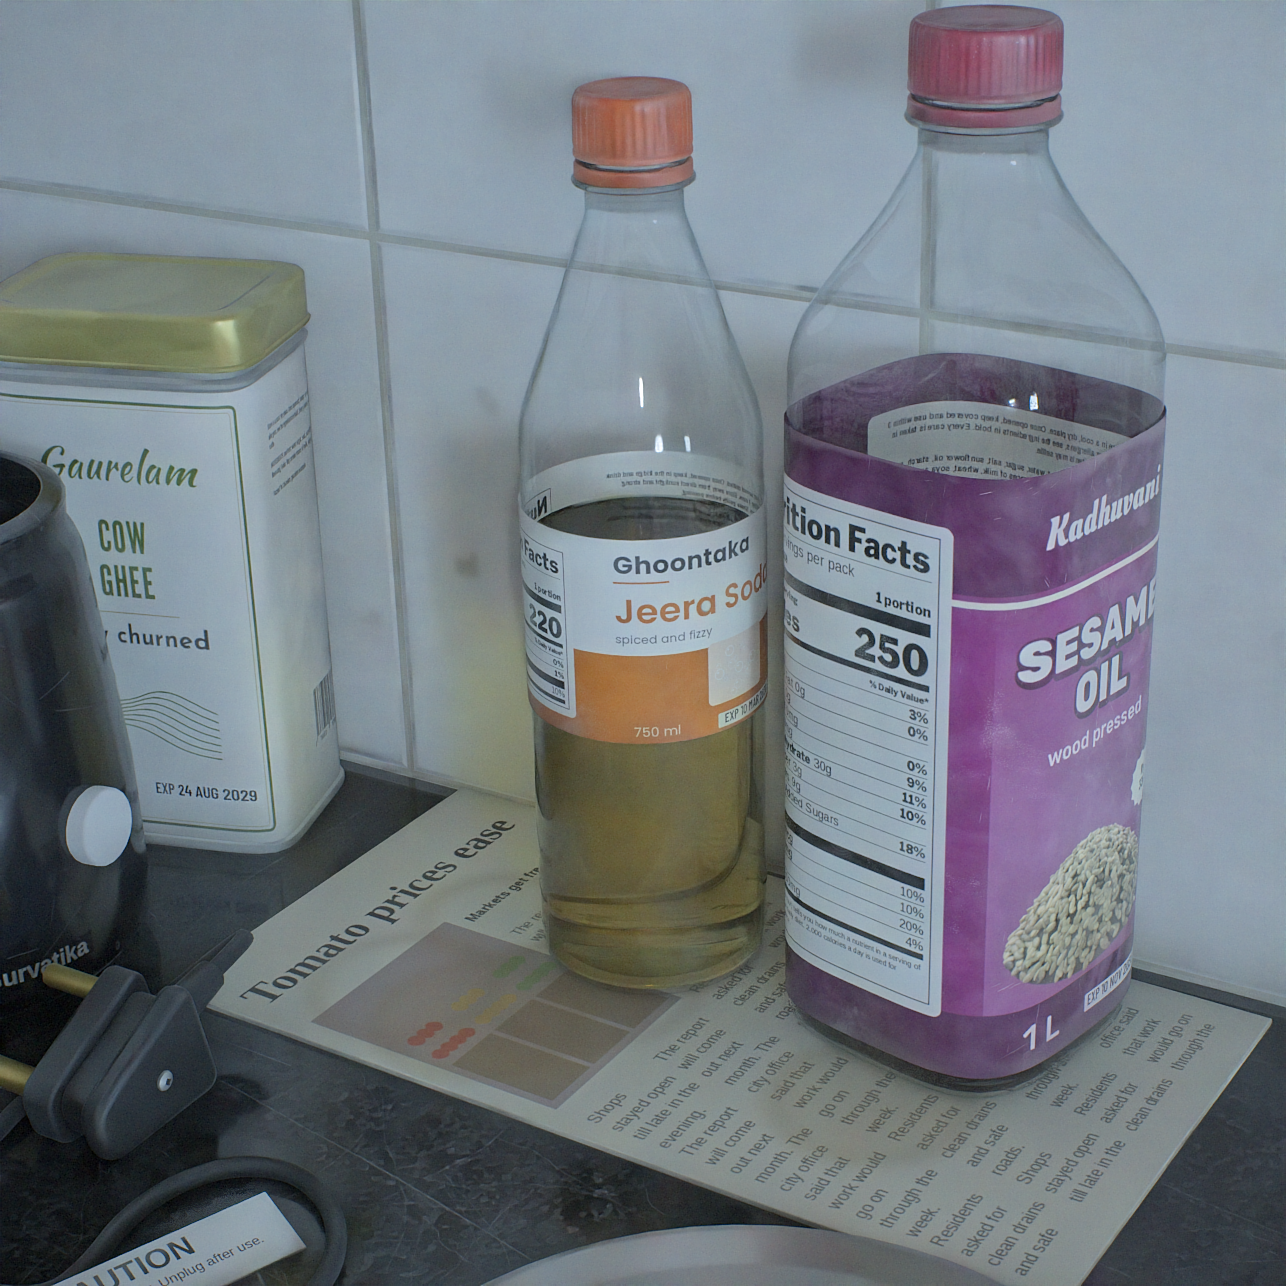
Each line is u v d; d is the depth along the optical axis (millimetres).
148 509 820
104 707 771
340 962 797
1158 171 689
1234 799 749
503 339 824
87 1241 675
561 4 766
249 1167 696
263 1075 744
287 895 840
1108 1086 724
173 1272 656
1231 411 704
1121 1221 668
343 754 933
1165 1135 702
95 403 809
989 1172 689
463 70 793
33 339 804
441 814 885
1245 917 762
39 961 760
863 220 741
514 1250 667
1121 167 694
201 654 838
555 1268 652
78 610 755
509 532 853
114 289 821
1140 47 678
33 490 776
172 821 869
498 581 864
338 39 813
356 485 880
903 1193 681
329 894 836
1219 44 667
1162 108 682
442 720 901
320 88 824
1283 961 761
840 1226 669
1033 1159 694
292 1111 727
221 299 808
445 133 805
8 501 791
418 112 808
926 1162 694
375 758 925
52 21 873
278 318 816
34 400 815
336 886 840
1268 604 720
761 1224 674
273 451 826
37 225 912
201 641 836
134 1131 708
